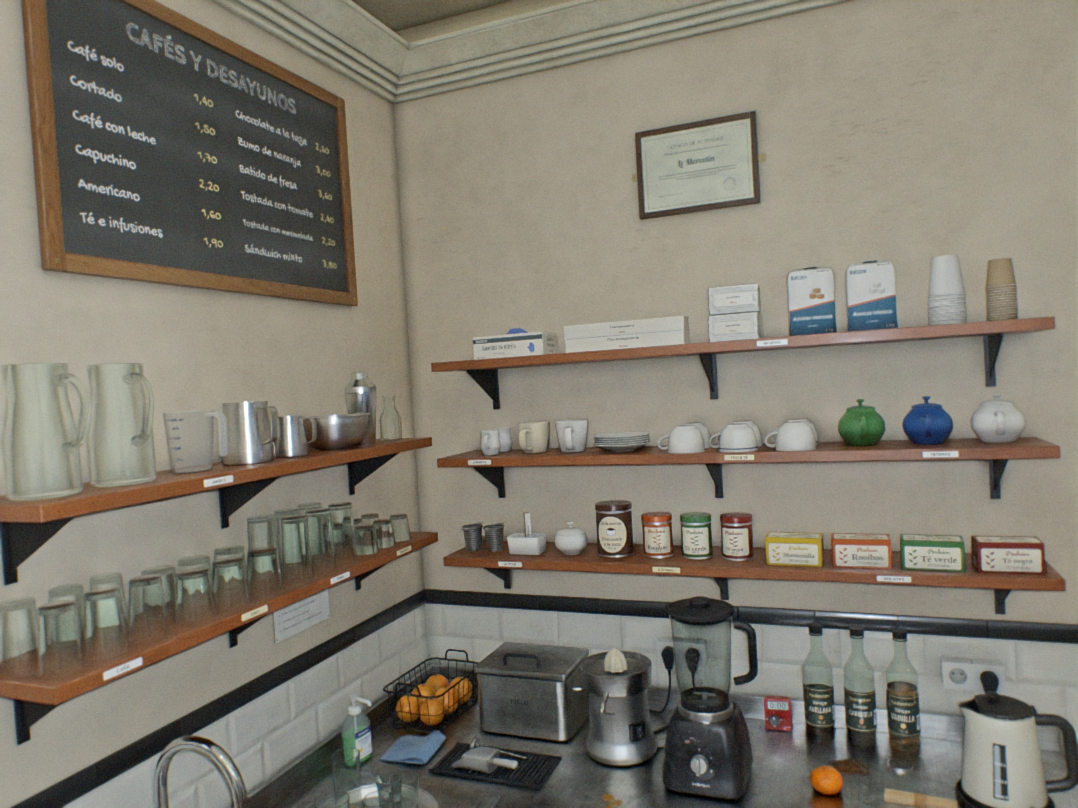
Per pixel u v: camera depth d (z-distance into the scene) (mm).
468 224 2400
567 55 2231
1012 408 1747
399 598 2386
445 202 2427
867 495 2001
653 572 1986
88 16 1466
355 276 2211
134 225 1541
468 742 2076
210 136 1737
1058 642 1852
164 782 1409
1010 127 1841
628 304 2218
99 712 1436
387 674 2307
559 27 2147
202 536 1680
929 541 1769
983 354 1886
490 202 2368
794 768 1841
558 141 2275
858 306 1833
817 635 1969
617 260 2224
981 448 1691
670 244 2164
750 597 2127
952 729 1930
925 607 1962
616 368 2241
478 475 2430
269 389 1894
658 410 2200
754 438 1917
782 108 2034
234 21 1838
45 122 1367
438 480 2486
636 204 2195
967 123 1875
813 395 2040
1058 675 1858
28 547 1270
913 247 1933
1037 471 1855
